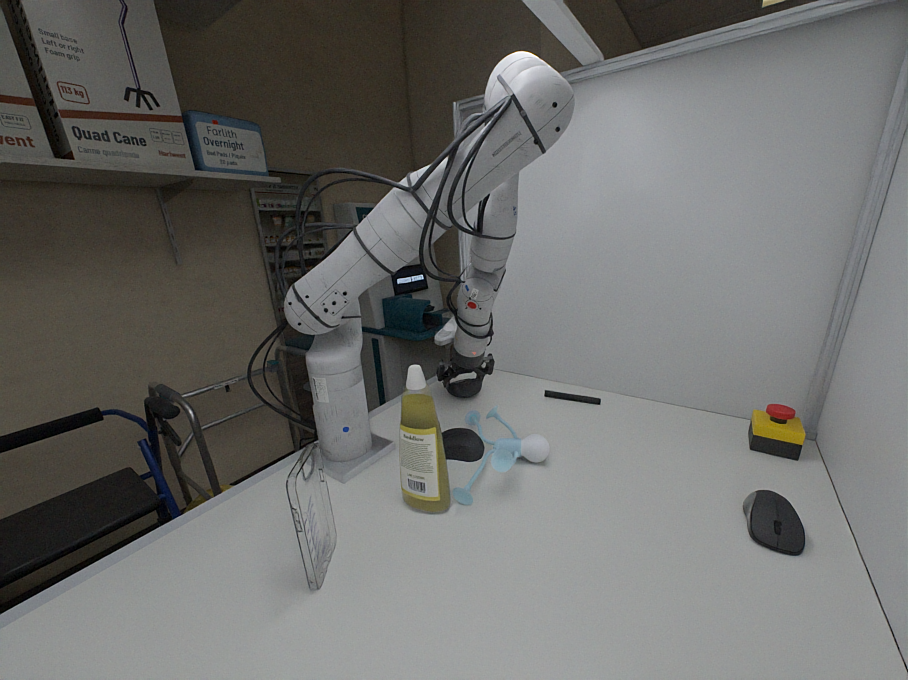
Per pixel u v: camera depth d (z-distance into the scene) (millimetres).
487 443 698
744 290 719
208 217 1627
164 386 1323
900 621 365
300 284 559
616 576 446
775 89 619
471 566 468
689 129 697
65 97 1002
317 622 408
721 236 716
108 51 1056
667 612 402
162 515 1495
